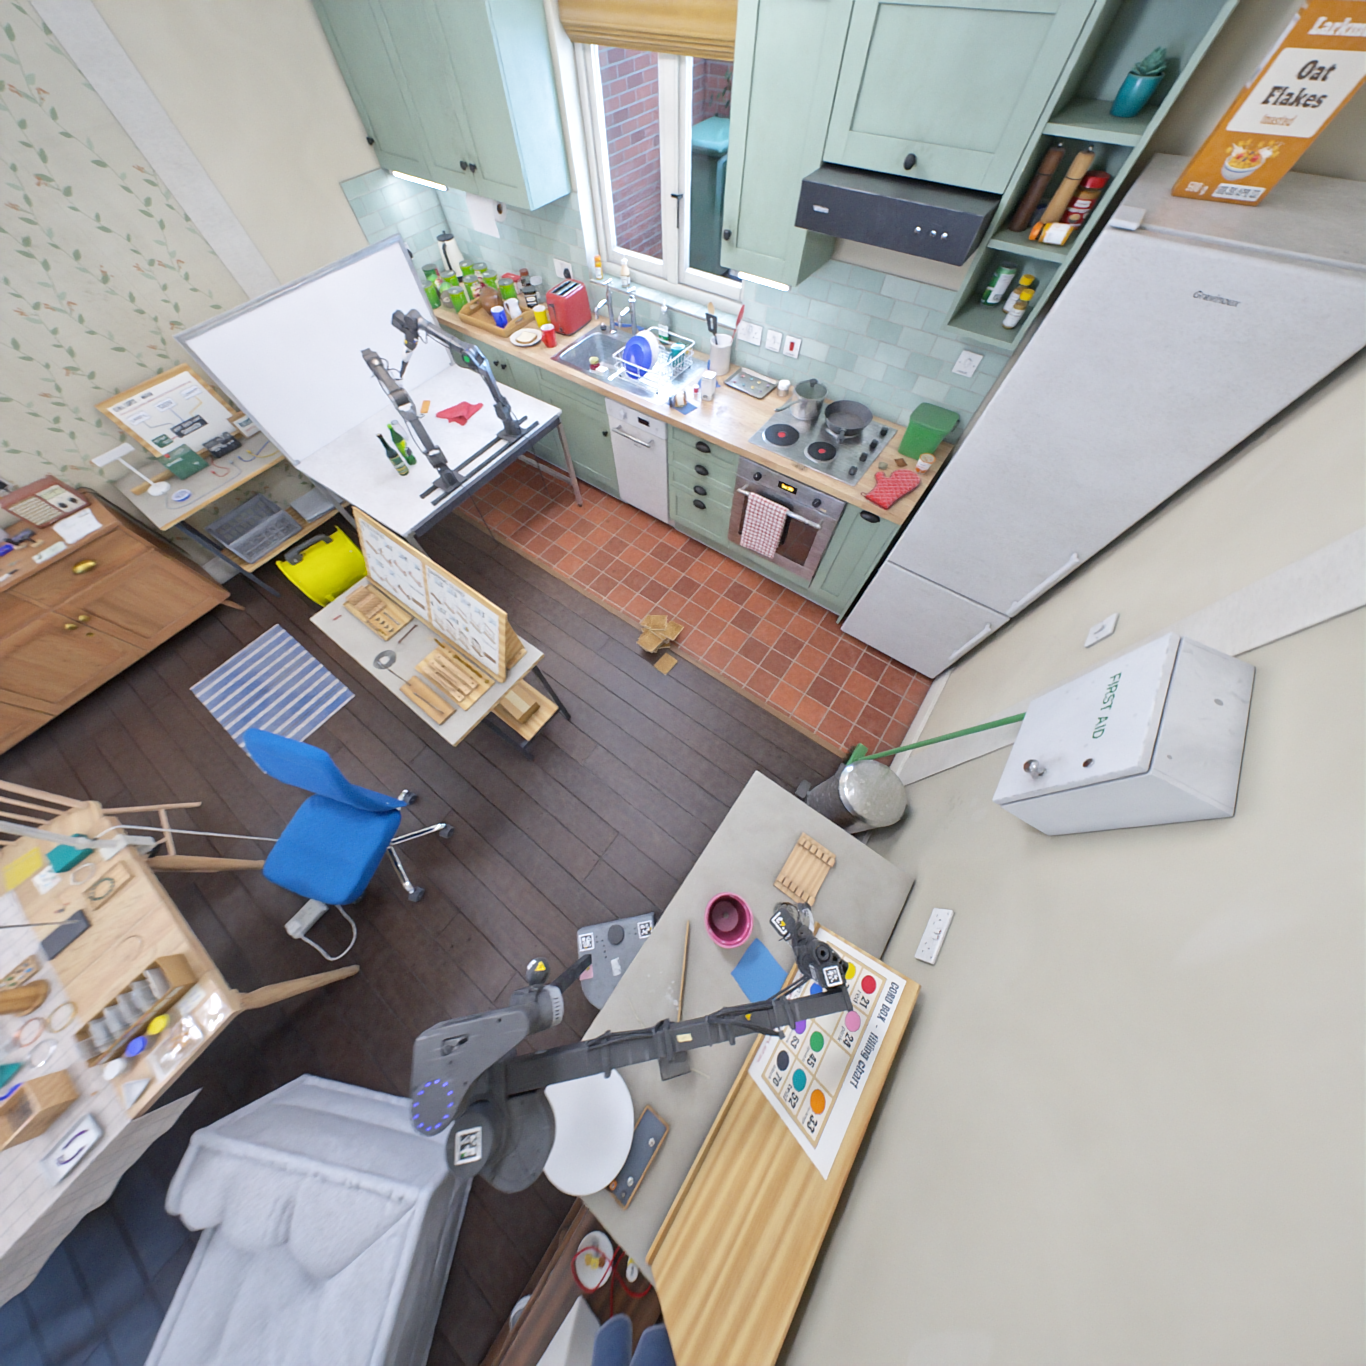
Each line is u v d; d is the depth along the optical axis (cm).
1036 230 127.9
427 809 222.4
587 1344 109.9
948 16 108.9
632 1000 122.3
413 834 204.8
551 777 228.3
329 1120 149.0
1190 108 114.1
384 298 235.4
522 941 194.3
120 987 128.1
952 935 104.2
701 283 233.9
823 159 140.4
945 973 98.5
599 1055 80.1
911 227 130.2
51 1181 108.3
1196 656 75.2
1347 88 86.5
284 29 203.4
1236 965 53.0
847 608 252.3
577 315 257.4
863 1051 96.0
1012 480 147.3
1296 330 93.7
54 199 180.8
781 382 223.0
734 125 147.3
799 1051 106.5
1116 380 115.4
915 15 111.6
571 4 175.8
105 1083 117.8
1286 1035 45.9
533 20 178.3
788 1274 79.7
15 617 206.5
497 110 191.1
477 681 170.1
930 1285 62.7
